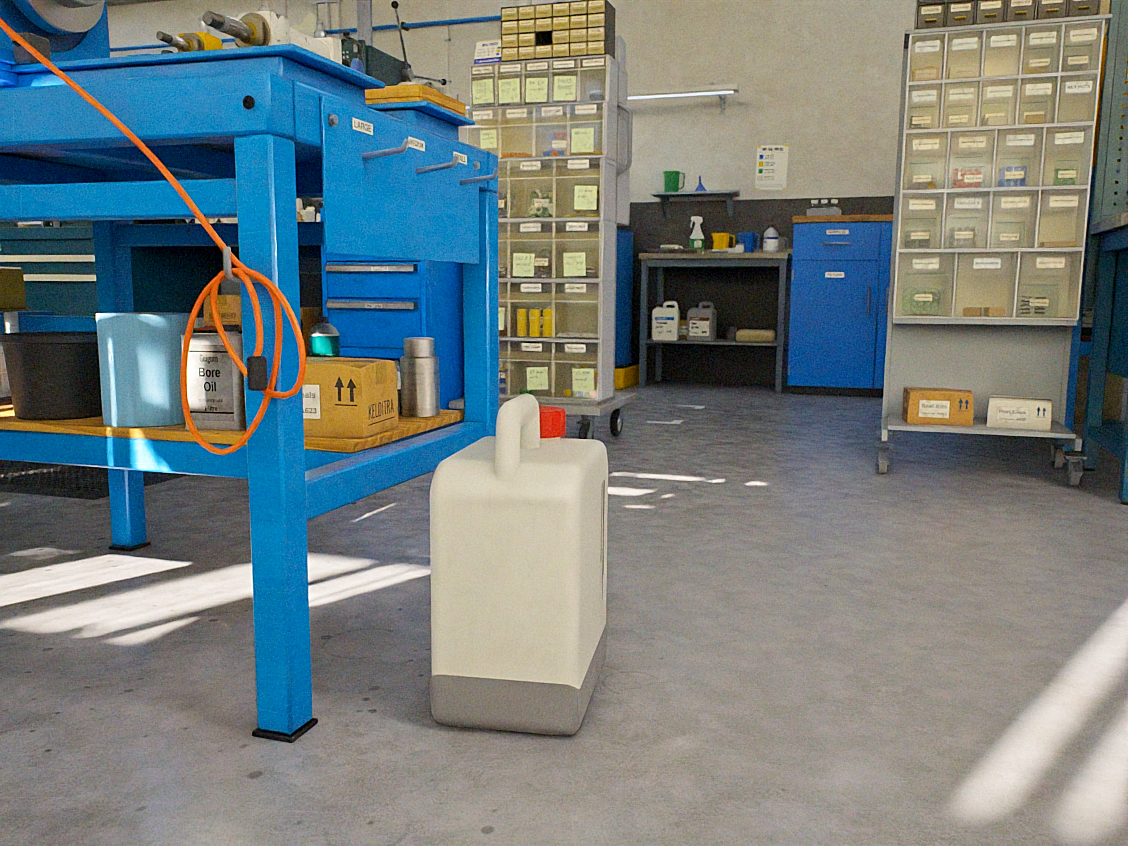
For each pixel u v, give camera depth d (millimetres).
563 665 1364
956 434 4445
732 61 6576
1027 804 1229
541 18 3830
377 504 2906
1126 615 1956
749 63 6543
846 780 1283
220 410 1756
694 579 2171
